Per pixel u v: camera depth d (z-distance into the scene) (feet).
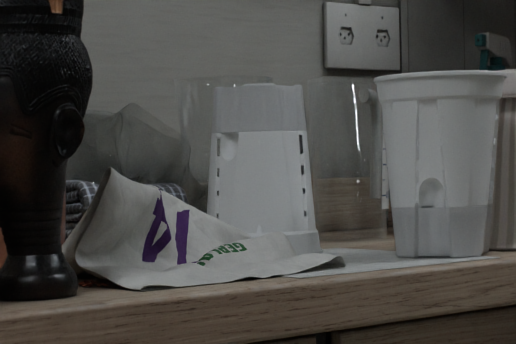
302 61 6.510
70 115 3.389
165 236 4.163
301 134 4.738
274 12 6.390
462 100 4.320
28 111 3.302
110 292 3.532
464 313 4.310
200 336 3.438
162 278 3.655
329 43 6.586
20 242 3.386
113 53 5.761
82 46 3.454
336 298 3.768
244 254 4.181
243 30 6.258
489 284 4.223
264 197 4.603
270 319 3.600
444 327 4.227
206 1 6.110
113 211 3.870
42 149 3.348
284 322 3.634
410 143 4.377
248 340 3.549
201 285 3.664
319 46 6.588
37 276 3.360
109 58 5.747
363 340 3.981
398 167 4.435
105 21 5.735
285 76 6.434
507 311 4.441
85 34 5.665
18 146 3.304
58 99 3.359
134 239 4.025
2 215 3.386
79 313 3.191
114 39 5.765
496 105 4.498
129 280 3.622
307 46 6.533
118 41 5.779
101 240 3.880
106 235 3.880
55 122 3.351
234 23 6.221
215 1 6.145
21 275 3.362
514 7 7.591
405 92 4.360
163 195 4.322
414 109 4.354
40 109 3.323
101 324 3.233
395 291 3.931
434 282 4.047
